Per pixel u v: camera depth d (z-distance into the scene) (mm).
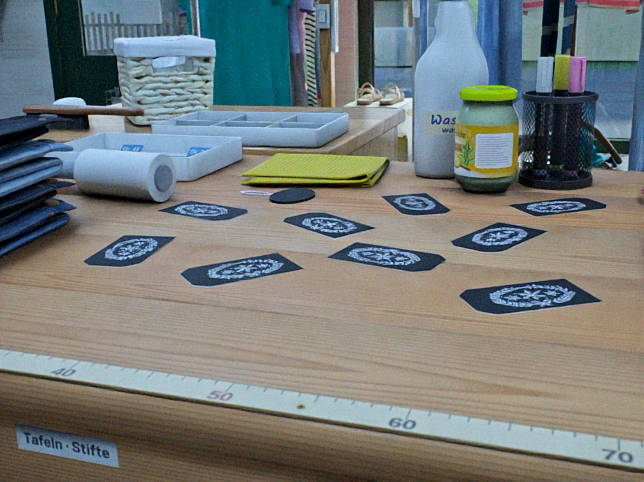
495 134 826
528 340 493
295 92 3144
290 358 474
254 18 2968
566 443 371
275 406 412
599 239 688
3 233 677
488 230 721
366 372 454
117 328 525
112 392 441
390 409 406
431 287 585
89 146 1116
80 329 525
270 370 459
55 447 501
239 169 1019
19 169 710
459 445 378
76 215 814
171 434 434
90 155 873
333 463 403
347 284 595
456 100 904
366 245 687
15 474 520
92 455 492
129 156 853
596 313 529
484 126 825
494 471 374
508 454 371
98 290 597
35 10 4105
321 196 866
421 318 528
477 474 377
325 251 675
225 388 433
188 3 3028
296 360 471
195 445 430
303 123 1232
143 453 478
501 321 520
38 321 540
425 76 904
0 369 465
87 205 854
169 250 689
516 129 838
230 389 431
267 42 2965
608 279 591
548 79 855
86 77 4117
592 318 521
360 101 3265
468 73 897
